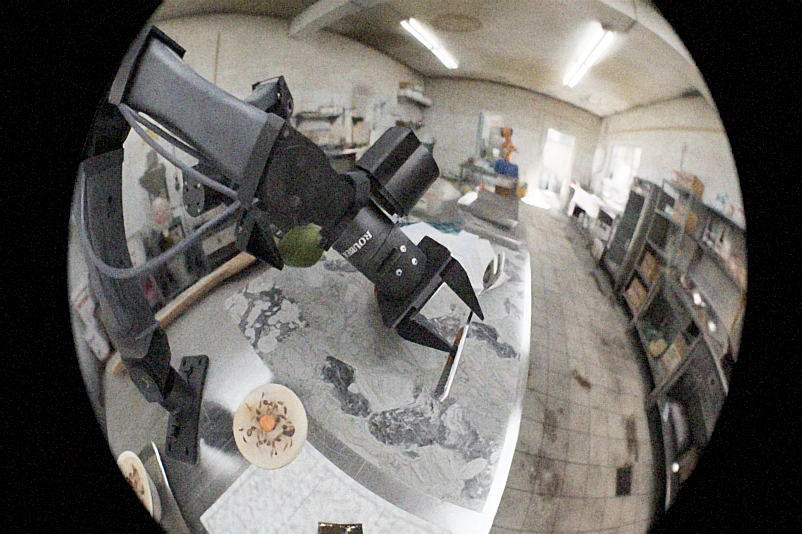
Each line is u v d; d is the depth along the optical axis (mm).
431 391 272
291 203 136
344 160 3681
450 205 948
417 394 267
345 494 147
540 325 1476
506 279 475
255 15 968
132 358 64
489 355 325
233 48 1043
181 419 123
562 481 527
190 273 1341
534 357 1230
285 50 1668
